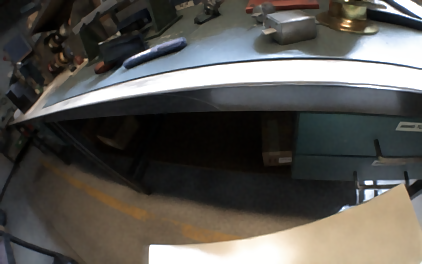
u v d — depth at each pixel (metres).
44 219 1.341
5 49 0.909
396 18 0.157
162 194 1.165
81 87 0.371
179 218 1.022
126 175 0.996
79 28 0.385
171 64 0.242
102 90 0.292
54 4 0.627
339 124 0.215
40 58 1.327
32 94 0.760
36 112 0.543
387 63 0.125
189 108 0.215
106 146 1.394
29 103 0.754
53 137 0.804
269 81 0.161
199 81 0.194
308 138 0.258
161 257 0.244
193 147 1.088
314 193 0.869
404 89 0.103
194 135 1.148
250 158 0.925
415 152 0.191
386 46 0.139
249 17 0.289
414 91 0.097
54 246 1.083
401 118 0.161
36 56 1.338
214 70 0.199
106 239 1.040
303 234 0.209
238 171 0.902
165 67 0.242
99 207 1.243
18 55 1.095
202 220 0.977
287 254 0.200
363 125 0.200
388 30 0.160
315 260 0.180
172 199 1.120
